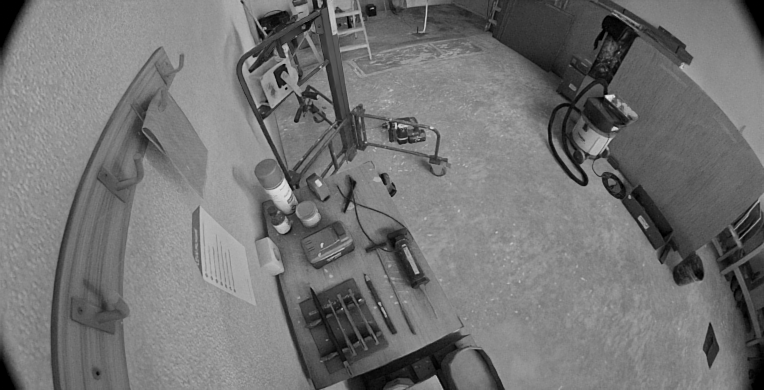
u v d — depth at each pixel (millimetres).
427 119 2359
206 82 609
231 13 1272
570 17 2256
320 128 2360
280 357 474
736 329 772
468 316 1423
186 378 194
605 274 1455
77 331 82
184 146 320
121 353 117
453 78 2761
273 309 576
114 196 175
